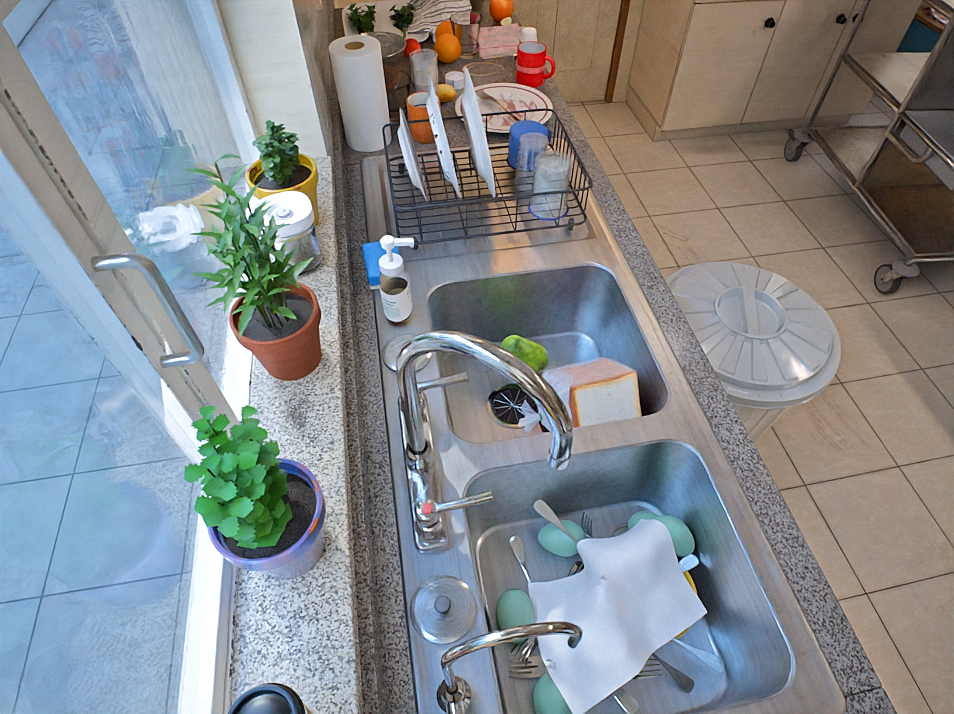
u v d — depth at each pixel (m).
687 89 2.802
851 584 1.642
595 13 2.947
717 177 2.886
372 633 0.658
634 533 0.905
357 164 1.359
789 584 0.758
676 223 2.656
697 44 2.630
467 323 1.205
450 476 0.855
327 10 1.759
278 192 0.880
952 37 1.986
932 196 2.457
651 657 0.876
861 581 1.647
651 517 0.958
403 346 0.630
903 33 2.766
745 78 2.811
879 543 1.717
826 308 2.325
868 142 2.720
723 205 2.743
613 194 1.290
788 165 2.960
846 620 0.731
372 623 0.667
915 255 2.228
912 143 2.193
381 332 1.028
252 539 0.523
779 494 0.841
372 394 0.949
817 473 1.864
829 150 2.665
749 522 0.811
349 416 0.840
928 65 2.063
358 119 1.325
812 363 1.412
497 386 1.194
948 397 2.053
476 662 0.699
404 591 0.751
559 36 3.006
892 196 2.453
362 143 1.374
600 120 3.219
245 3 0.888
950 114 2.206
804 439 1.944
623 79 3.248
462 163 1.370
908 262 2.219
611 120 3.220
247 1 0.886
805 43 2.720
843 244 2.574
